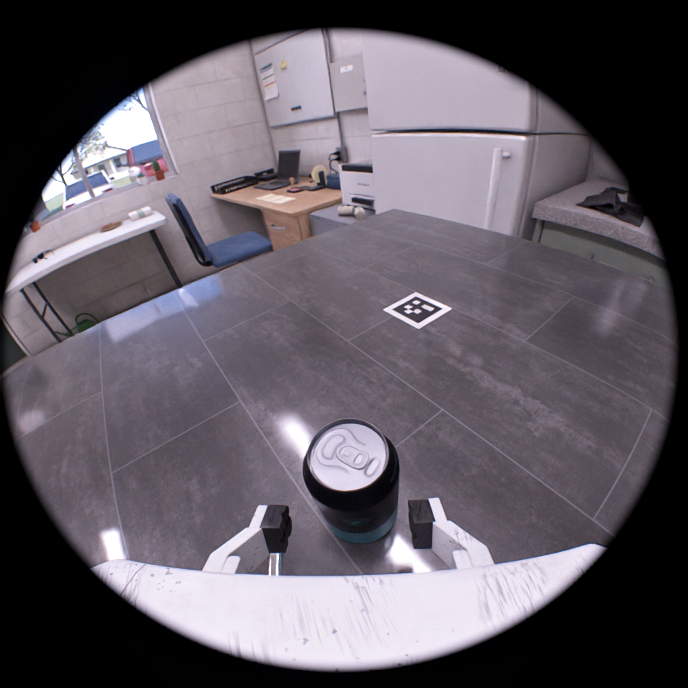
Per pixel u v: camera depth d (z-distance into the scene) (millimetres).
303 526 227
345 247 652
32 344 2104
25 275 1575
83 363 442
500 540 198
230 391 353
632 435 237
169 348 440
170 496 257
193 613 77
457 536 110
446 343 370
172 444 303
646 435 233
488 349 352
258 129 2399
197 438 305
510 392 300
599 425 253
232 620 76
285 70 1848
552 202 684
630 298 393
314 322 443
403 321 417
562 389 292
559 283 444
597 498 205
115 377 403
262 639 70
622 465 219
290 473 264
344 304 471
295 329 435
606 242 627
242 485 260
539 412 276
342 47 1415
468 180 770
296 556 210
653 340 322
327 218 1401
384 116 853
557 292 426
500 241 586
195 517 240
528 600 71
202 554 215
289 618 77
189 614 77
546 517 204
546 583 75
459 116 683
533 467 236
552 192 805
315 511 235
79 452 305
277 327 445
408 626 71
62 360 459
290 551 213
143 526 236
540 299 417
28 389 410
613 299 396
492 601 74
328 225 1424
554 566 80
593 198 661
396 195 1001
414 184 918
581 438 247
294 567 204
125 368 416
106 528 234
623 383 283
